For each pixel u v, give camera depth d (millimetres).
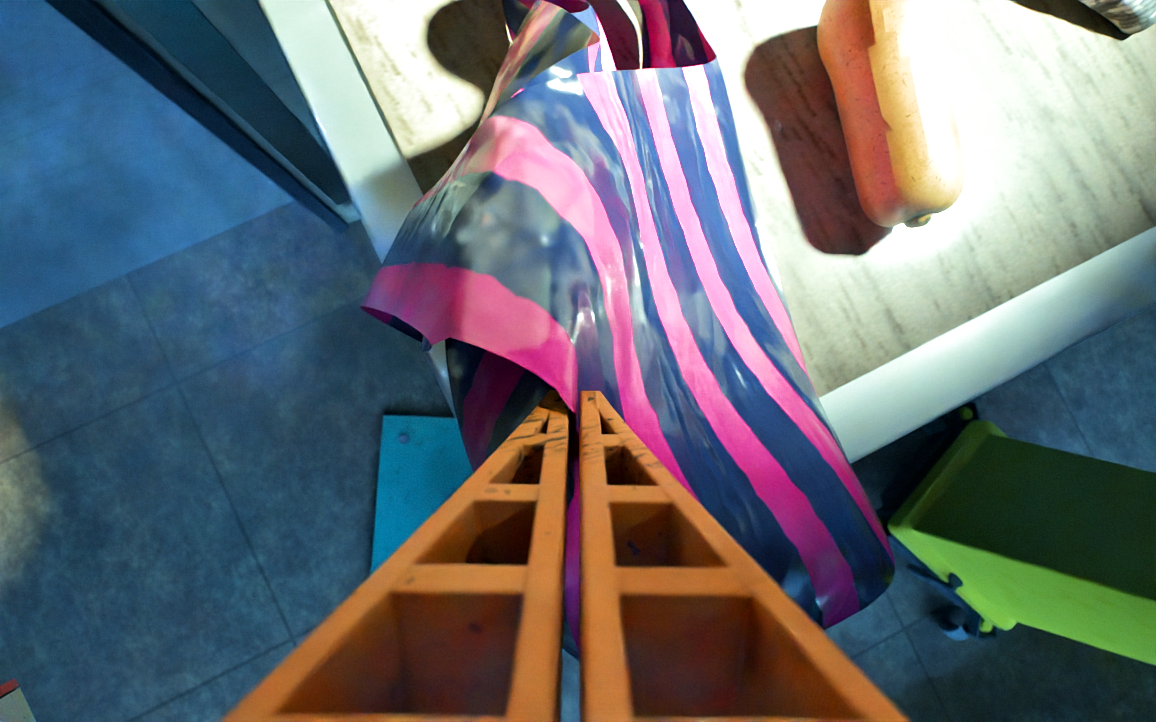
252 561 1118
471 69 290
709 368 186
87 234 1145
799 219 295
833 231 295
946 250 299
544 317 97
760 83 299
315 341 1158
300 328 1158
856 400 292
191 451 1126
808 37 303
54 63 1167
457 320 101
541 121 132
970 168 303
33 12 1172
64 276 1136
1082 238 304
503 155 125
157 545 1109
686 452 161
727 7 301
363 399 1155
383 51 288
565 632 132
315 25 289
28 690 1075
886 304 294
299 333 1157
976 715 1185
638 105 174
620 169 145
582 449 75
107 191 1154
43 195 1146
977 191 302
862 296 294
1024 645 1202
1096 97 311
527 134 129
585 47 161
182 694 1092
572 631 129
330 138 285
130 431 1122
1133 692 1209
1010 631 1203
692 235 201
